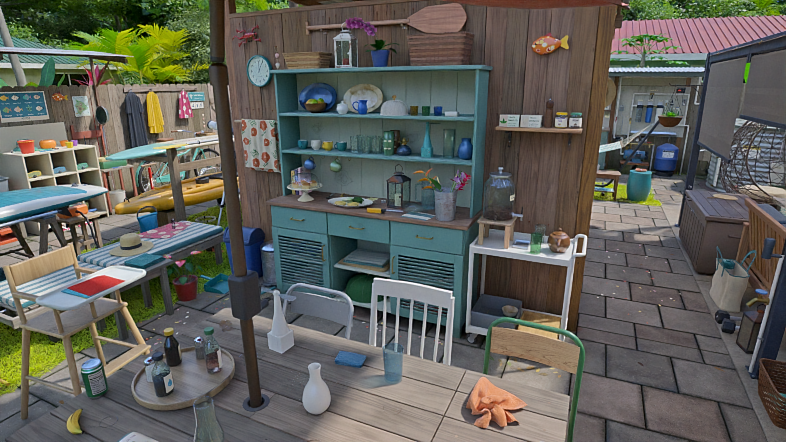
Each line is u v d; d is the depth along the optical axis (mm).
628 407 2462
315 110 3380
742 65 3770
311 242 3452
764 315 2617
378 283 2048
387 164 3484
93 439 1288
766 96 3141
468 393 1491
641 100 8816
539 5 1572
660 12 29089
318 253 3451
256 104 3880
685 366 2812
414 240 3065
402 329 3289
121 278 2331
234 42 3801
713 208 4258
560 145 2932
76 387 2168
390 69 2969
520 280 3301
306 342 1794
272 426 1349
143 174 7295
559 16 2731
